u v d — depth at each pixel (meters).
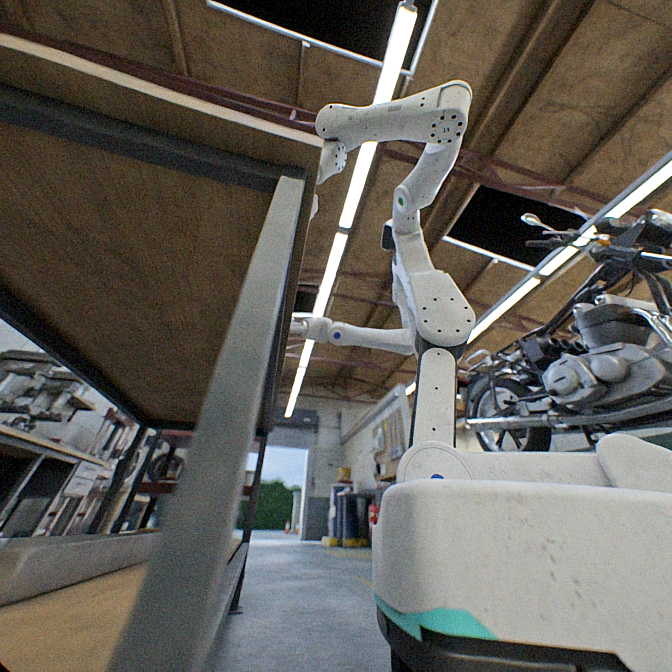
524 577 0.312
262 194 0.508
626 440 0.490
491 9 2.435
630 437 0.492
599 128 3.050
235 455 0.190
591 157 3.166
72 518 2.963
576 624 0.289
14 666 0.159
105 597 0.318
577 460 0.504
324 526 6.720
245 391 0.218
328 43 2.478
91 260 0.648
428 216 3.962
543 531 0.339
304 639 1.005
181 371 1.120
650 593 0.304
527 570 0.315
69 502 3.784
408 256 0.970
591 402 1.344
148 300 0.761
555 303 4.892
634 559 0.324
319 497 7.053
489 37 2.571
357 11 2.361
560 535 0.337
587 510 0.356
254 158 0.456
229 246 0.606
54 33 2.183
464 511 0.351
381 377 8.165
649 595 0.303
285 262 0.318
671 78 2.633
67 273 0.684
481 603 0.299
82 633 0.217
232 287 0.712
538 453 0.520
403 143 3.174
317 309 3.794
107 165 0.475
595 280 1.561
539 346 1.657
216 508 0.171
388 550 0.400
